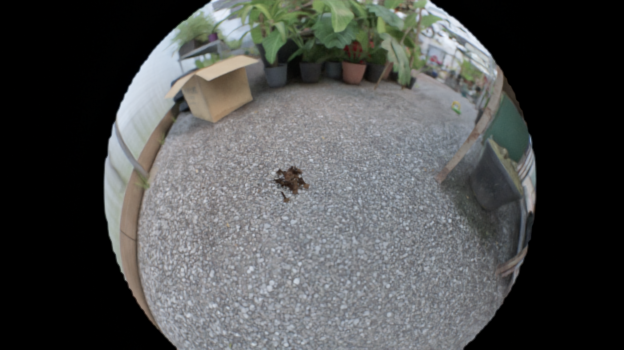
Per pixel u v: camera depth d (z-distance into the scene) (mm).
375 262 380
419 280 340
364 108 940
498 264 282
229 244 397
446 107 1323
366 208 488
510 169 288
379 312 296
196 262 344
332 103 962
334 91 1117
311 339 253
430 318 257
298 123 784
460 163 662
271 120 809
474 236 402
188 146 690
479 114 1092
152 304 165
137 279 181
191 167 583
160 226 391
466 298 260
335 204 495
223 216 451
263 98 1019
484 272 296
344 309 308
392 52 760
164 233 376
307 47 932
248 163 598
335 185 540
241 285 329
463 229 426
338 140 698
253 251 393
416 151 686
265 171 570
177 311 217
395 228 445
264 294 323
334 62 1239
